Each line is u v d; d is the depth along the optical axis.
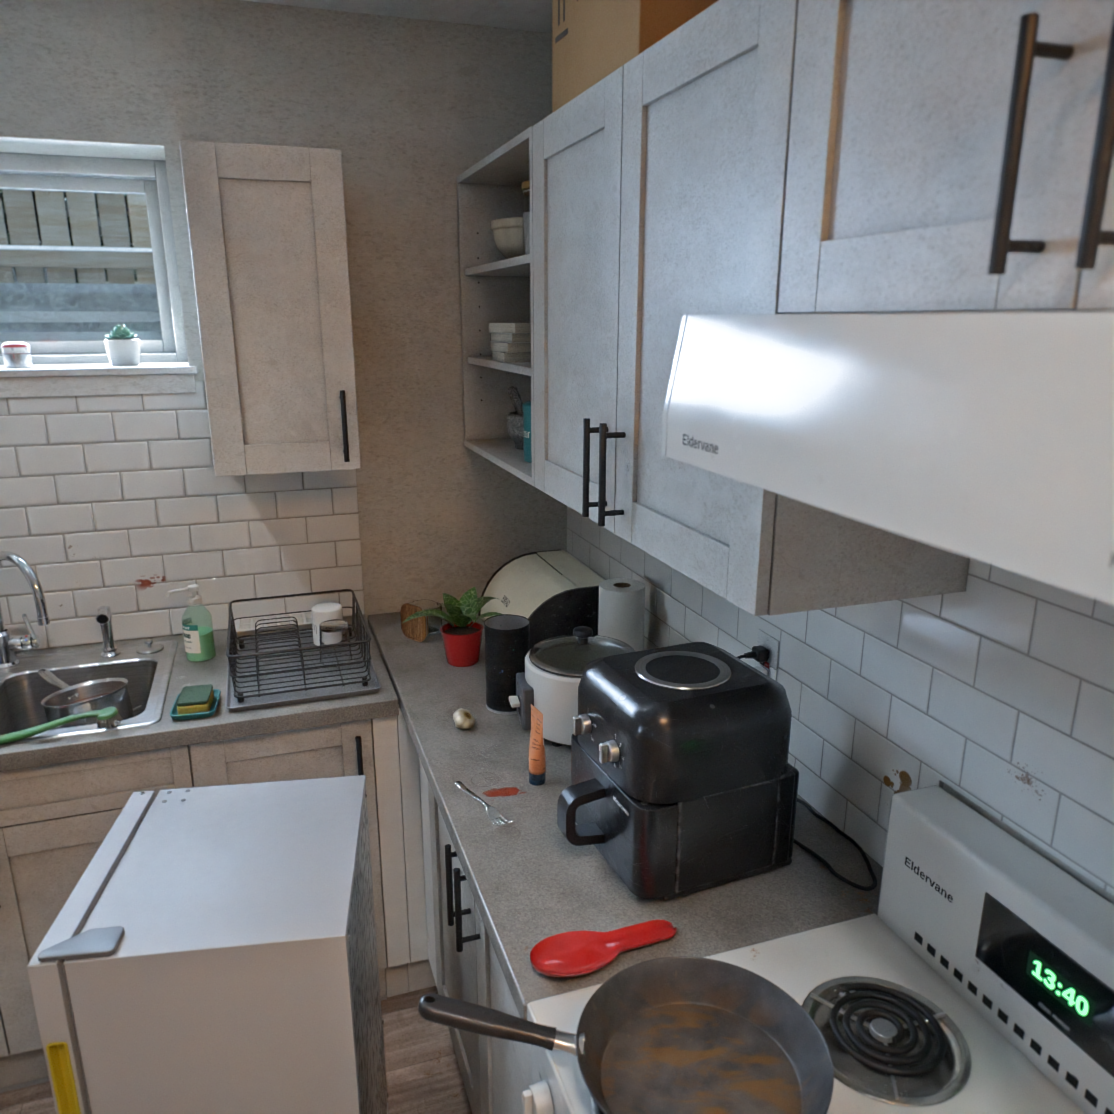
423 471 2.494
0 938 1.869
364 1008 1.544
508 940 1.214
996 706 1.125
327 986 1.320
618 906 1.283
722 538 1.135
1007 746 1.114
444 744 1.772
